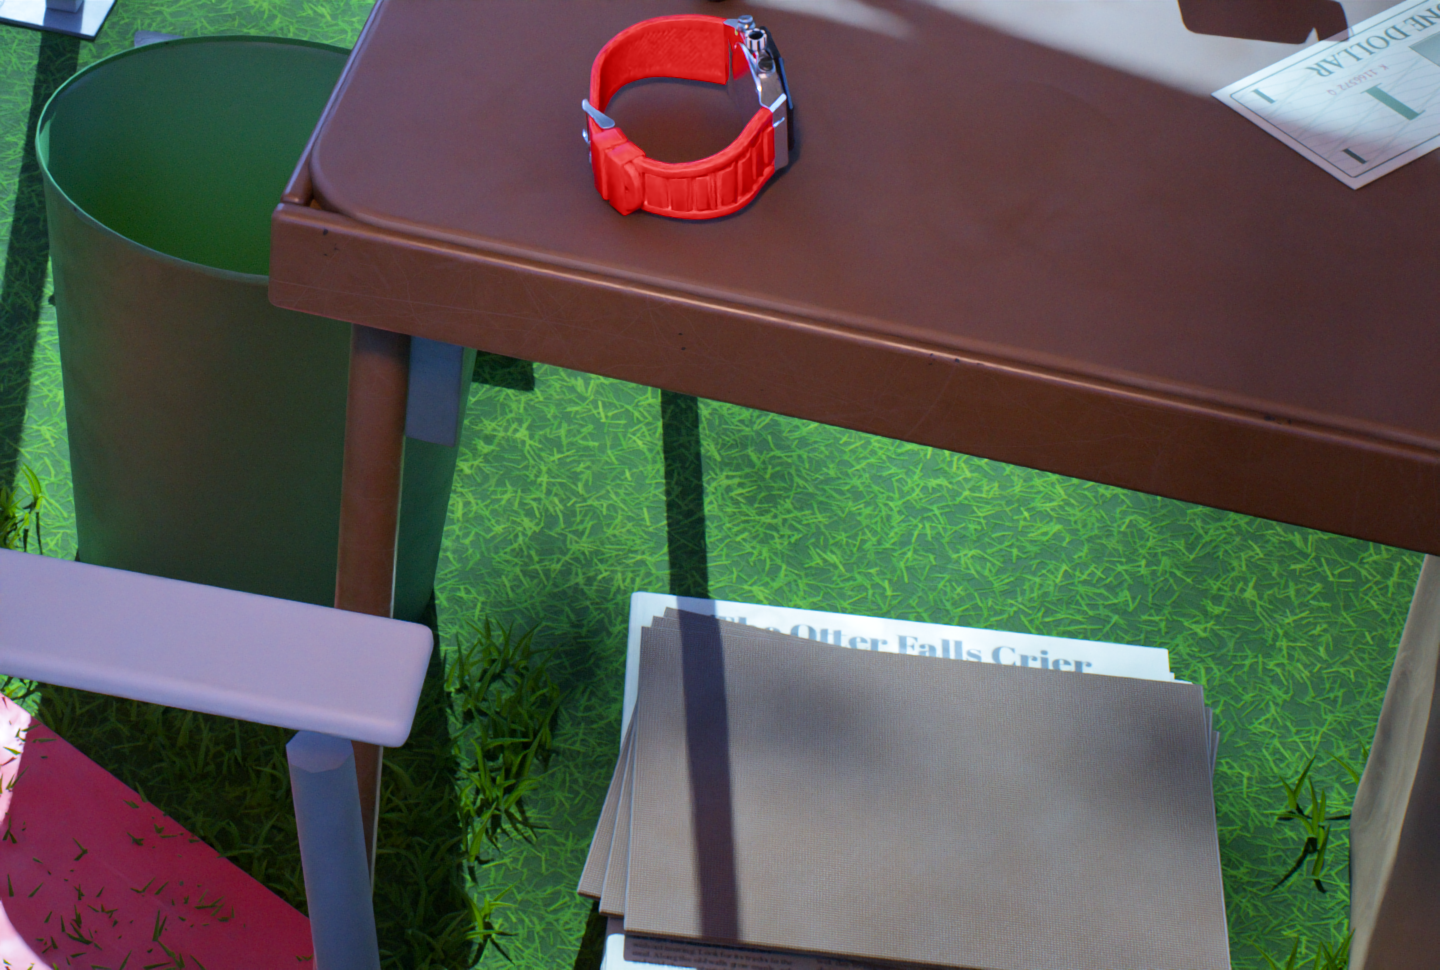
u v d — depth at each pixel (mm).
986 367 1291
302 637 1260
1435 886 1874
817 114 1388
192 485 2083
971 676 2119
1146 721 2096
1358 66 1420
